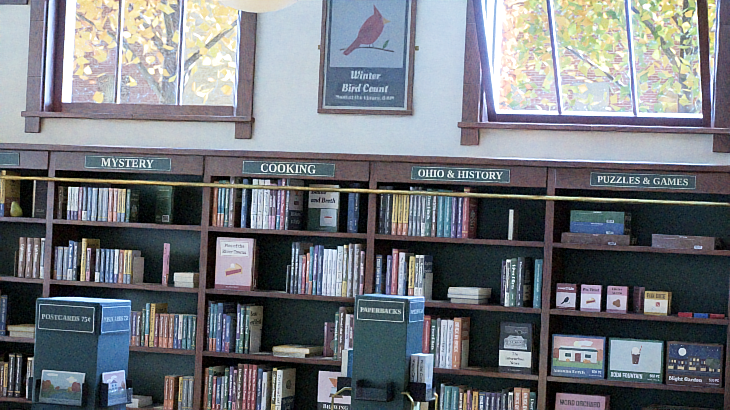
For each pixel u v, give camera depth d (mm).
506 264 8313
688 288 8296
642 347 8103
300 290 8656
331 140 8924
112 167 8972
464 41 8706
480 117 8666
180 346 8854
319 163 8600
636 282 8378
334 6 8923
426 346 8426
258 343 8861
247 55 9063
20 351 9466
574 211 8243
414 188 8488
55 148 9057
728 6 8260
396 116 8813
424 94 8767
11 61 9548
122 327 5438
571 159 8512
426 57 8769
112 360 5391
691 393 8278
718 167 7939
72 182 9283
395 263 8488
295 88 8996
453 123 8713
